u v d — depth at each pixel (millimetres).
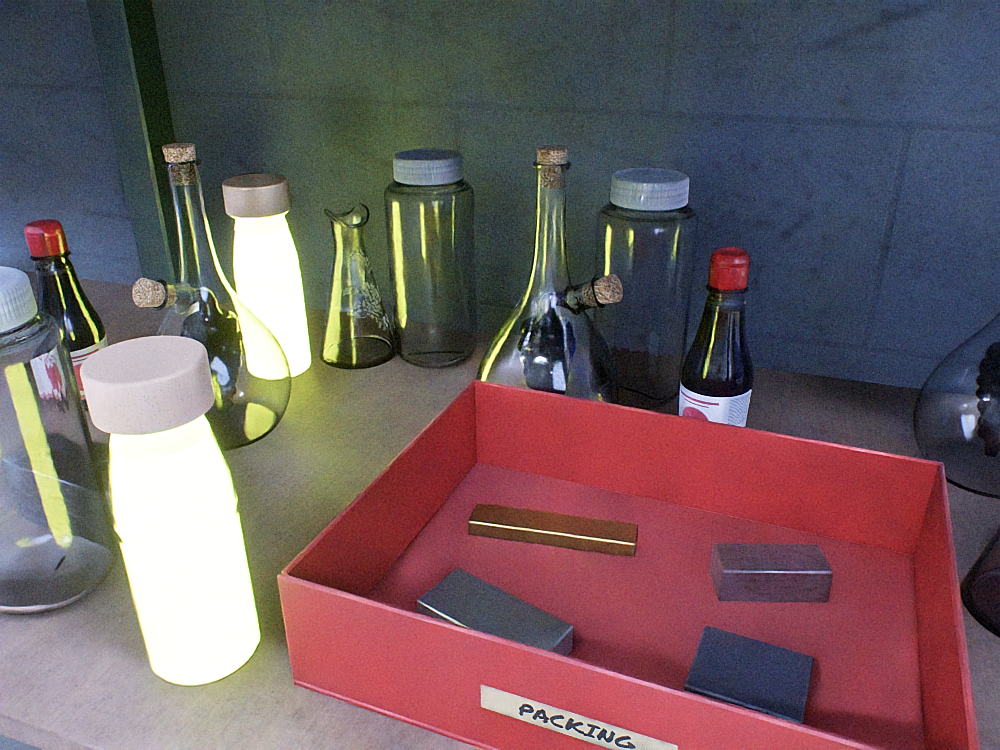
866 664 489
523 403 651
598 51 829
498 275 969
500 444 675
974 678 484
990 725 454
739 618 524
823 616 526
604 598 542
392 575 564
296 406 793
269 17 930
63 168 1118
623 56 824
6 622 530
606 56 829
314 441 733
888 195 796
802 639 508
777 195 830
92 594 554
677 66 811
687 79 813
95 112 1062
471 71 880
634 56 820
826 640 507
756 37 778
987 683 481
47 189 1142
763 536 600
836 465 573
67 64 1046
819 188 814
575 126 868
